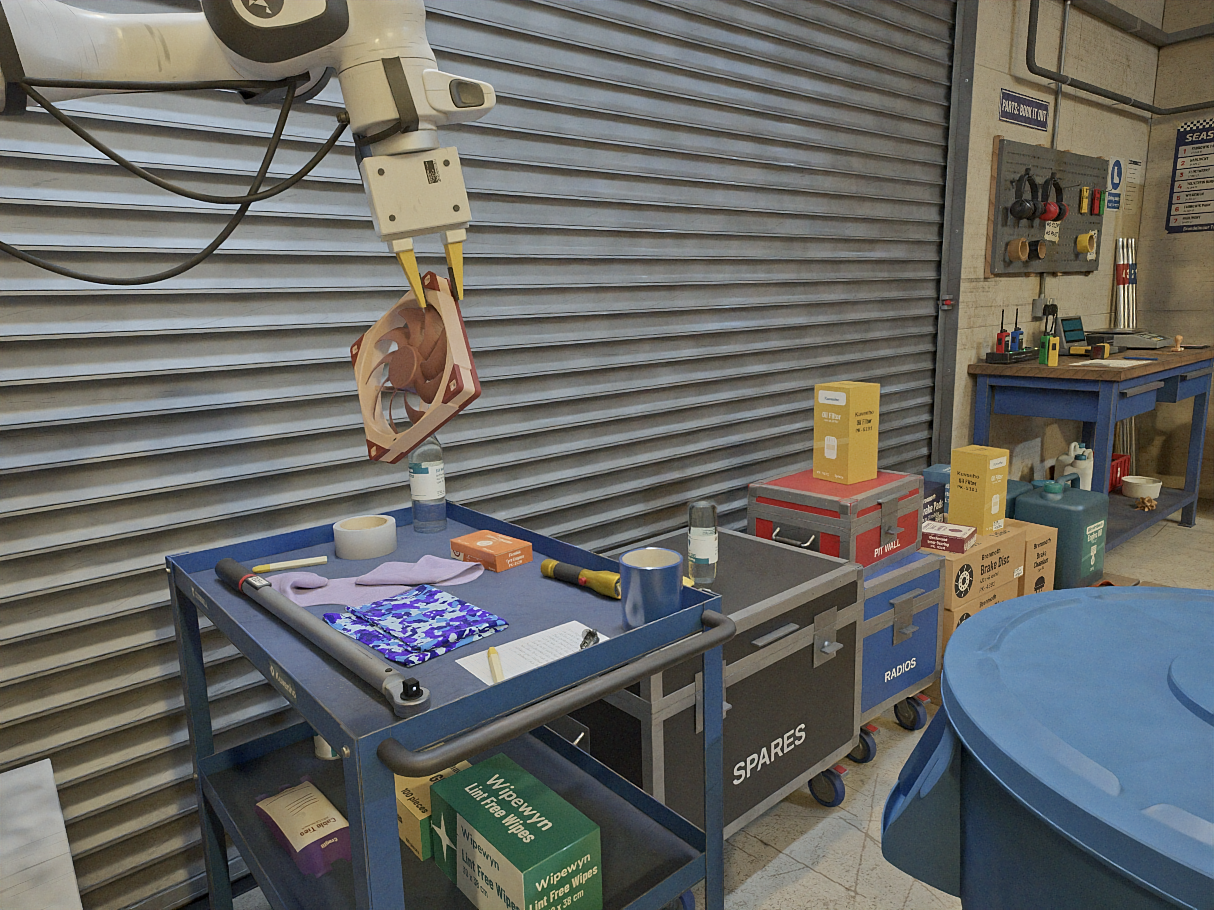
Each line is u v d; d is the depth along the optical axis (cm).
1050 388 337.9
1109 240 447.4
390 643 100.1
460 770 124.0
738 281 264.3
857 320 312.0
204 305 162.5
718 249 258.0
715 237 255.9
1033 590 278.5
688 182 244.7
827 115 285.6
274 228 169.3
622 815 122.3
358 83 68.5
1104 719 78.1
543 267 214.7
